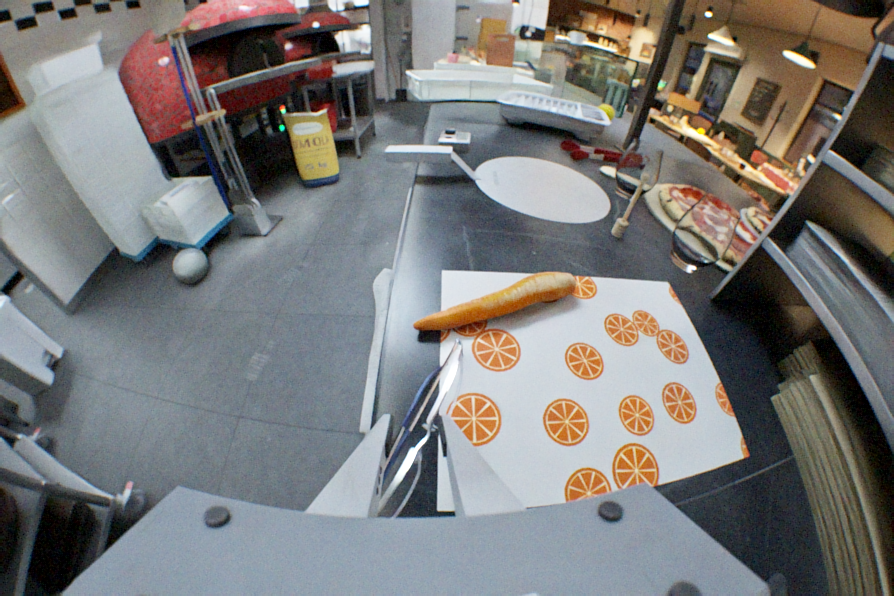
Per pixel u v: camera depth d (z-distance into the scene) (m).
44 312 1.295
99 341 1.192
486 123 0.758
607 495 0.056
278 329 1.348
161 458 0.854
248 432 1.000
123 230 1.355
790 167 2.483
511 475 0.190
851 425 0.122
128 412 0.951
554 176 0.520
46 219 1.005
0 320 0.606
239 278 1.582
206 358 1.206
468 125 0.733
